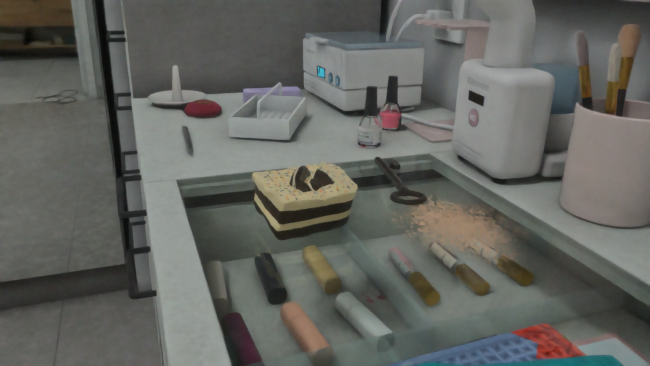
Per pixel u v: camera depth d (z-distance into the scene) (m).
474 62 0.607
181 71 0.959
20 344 1.478
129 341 1.501
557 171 0.587
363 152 0.676
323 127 0.779
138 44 0.919
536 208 0.525
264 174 0.483
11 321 1.573
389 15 1.059
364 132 0.683
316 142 0.711
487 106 0.572
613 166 0.470
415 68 0.844
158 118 0.808
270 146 0.691
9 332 1.525
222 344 0.326
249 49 0.987
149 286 1.734
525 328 0.342
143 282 1.722
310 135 0.741
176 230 0.466
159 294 0.377
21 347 1.467
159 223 0.478
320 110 0.873
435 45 0.915
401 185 0.550
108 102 1.632
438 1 0.876
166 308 0.359
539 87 0.544
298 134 0.744
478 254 0.435
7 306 1.628
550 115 0.588
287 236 0.448
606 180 0.476
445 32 0.867
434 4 0.905
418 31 0.962
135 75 0.934
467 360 0.313
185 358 0.314
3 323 1.563
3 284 1.602
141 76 0.938
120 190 0.795
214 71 0.979
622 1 0.567
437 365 0.297
